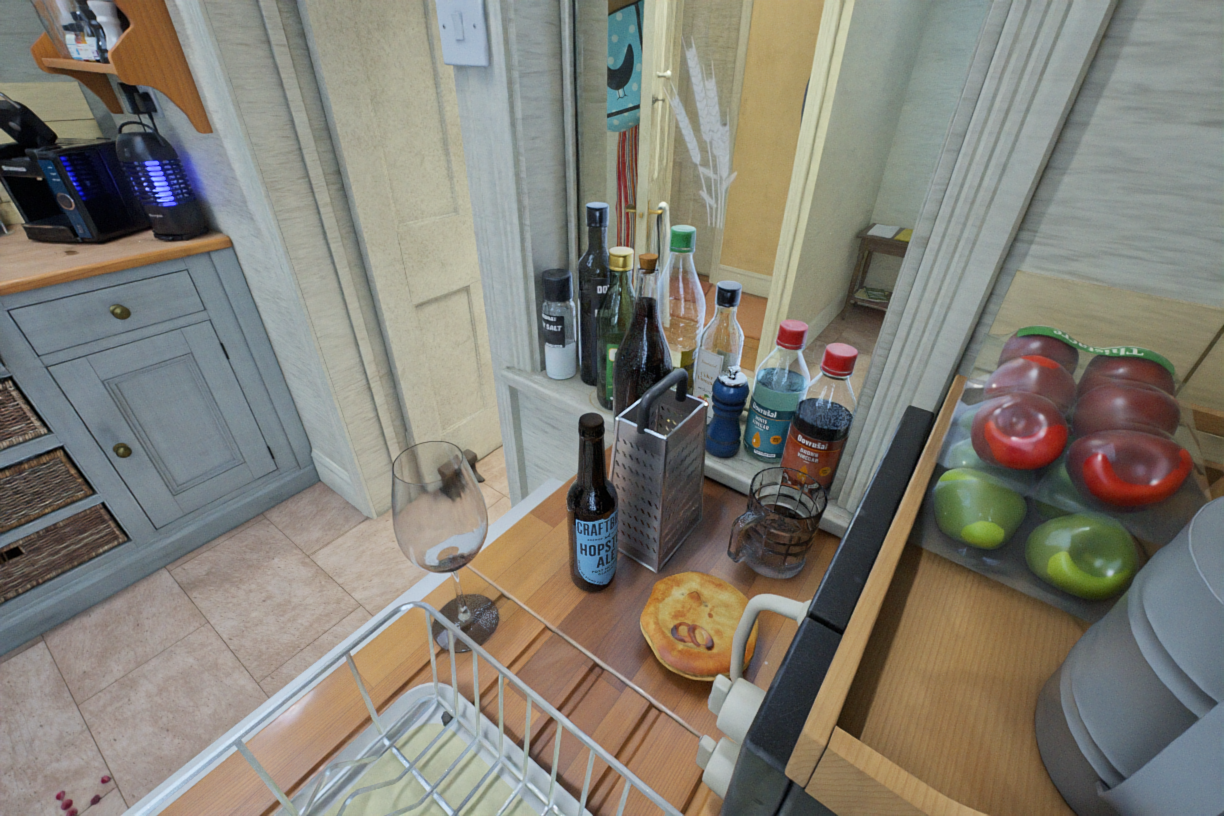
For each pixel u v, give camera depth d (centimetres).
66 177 132.8
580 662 53.2
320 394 160.3
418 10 135.8
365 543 178.3
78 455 142.7
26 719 129.8
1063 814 23.8
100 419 143.9
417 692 48.5
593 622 57.0
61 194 134.5
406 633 55.4
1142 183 39.9
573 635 55.6
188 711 132.2
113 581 158.4
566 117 77.2
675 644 51.1
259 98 118.4
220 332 159.9
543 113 74.4
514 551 64.8
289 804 39.7
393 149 143.2
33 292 125.4
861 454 62.5
